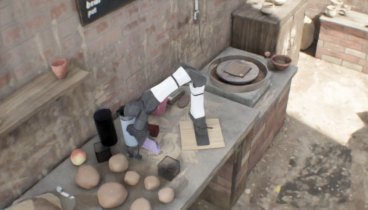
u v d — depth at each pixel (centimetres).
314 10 411.4
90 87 177.6
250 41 291.1
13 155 148.1
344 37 358.0
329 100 329.4
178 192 156.5
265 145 273.9
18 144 148.9
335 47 371.6
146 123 161.0
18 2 125.4
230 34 299.8
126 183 161.9
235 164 205.3
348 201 232.2
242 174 228.3
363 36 343.2
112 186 150.3
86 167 160.0
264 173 260.6
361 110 314.0
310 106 323.4
